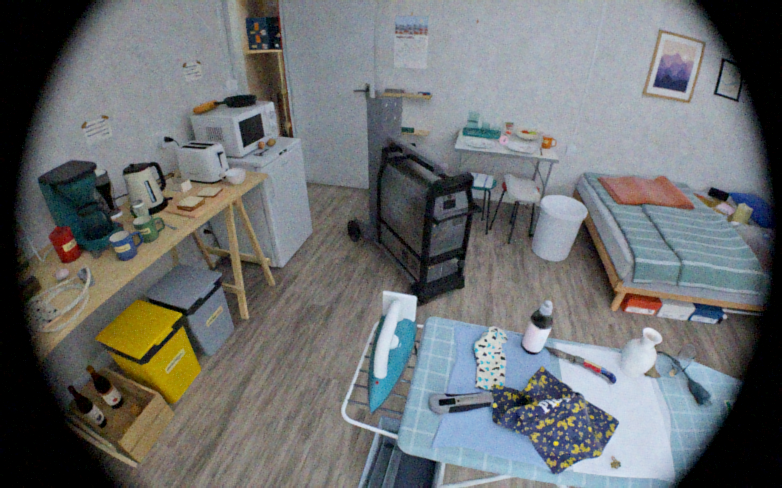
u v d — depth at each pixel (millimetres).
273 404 1549
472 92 2934
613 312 2095
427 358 824
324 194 3460
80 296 982
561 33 2509
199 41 1966
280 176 2166
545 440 627
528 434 641
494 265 2507
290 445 1387
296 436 1423
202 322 1639
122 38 1458
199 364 1674
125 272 1134
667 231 2034
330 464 1328
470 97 2961
